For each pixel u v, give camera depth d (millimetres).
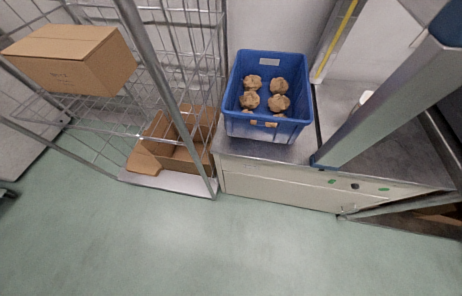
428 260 1019
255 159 587
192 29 716
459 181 522
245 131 582
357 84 779
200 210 1207
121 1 183
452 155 550
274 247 1073
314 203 961
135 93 1223
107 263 1047
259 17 667
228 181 906
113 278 1006
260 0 619
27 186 1336
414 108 290
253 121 601
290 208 1201
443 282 962
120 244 1102
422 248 1053
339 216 1126
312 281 977
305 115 521
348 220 1149
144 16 746
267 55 688
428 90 258
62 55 509
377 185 604
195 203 1235
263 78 783
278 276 993
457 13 196
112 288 981
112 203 1248
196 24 734
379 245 1067
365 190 664
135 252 1076
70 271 1029
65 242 1116
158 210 1214
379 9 579
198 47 824
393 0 554
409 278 975
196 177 1171
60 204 1253
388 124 333
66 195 1289
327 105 710
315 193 805
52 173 1394
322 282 974
